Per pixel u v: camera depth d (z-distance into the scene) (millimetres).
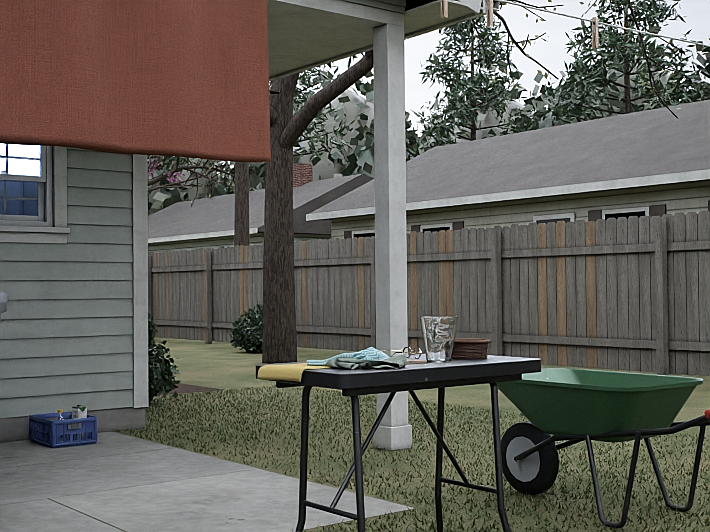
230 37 1921
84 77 1722
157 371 8283
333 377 2952
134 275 6984
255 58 1957
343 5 5811
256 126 1952
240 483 4964
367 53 11983
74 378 6711
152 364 8347
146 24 1815
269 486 4882
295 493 4708
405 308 6048
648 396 3988
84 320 6766
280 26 6066
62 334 6659
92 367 6786
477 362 3331
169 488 4855
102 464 5546
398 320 6011
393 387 3114
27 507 4455
